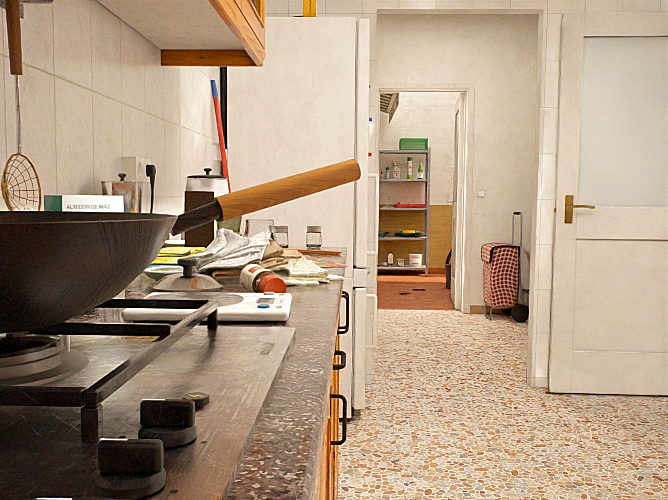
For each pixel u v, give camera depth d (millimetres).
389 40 5991
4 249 450
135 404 493
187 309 846
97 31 1606
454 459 2721
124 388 533
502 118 6014
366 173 3036
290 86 3014
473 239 6109
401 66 6006
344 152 3029
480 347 4761
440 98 9107
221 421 457
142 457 349
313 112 3019
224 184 1979
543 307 3737
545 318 3741
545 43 3622
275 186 686
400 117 9144
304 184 698
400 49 5994
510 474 2578
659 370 3597
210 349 671
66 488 351
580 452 2808
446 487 2458
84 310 566
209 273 1255
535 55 5960
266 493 365
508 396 3592
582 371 3626
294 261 1313
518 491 2430
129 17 1735
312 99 3015
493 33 5957
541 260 3716
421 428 3082
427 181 8888
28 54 1269
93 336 727
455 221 6744
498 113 6011
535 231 3720
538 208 3694
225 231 1399
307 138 3030
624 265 3579
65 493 345
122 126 1786
